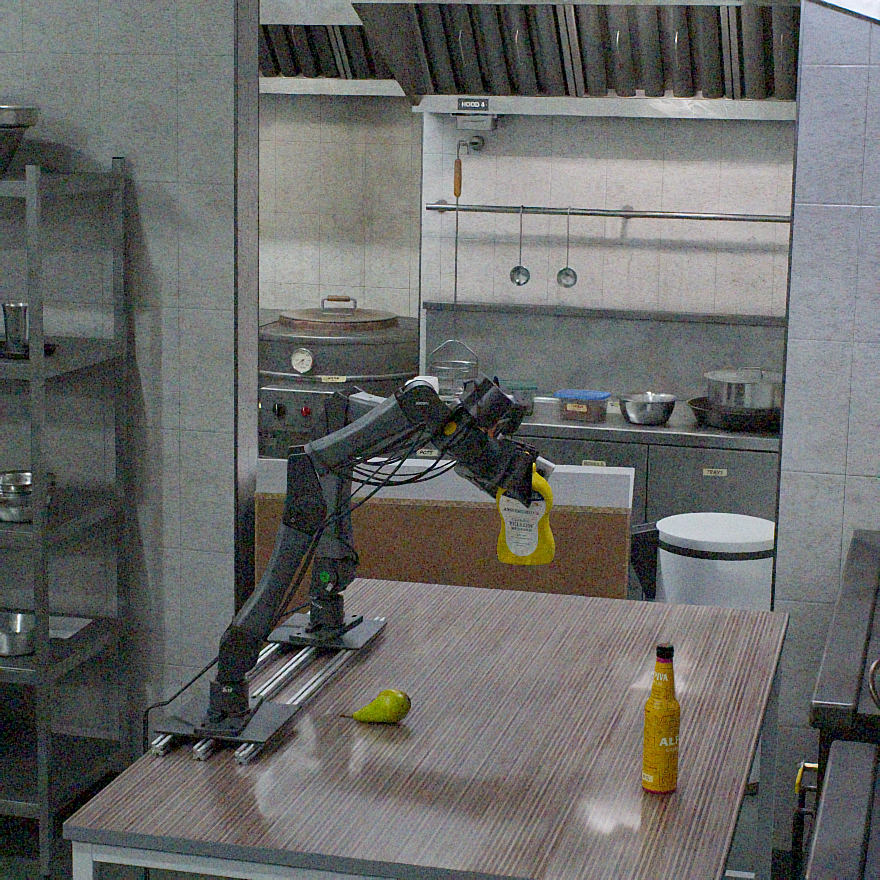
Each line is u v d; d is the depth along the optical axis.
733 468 6.137
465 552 4.583
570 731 3.199
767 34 6.222
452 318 6.970
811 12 4.144
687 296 6.776
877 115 4.144
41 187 4.173
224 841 2.708
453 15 6.382
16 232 4.722
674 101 6.473
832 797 2.711
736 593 5.016
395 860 2.652
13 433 4.819
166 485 4.733
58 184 4.251
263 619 3.102
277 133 8.114
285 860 2.685
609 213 6.690
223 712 3.150
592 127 6.761
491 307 6.870
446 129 6.899
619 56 6.328
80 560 4.831
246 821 2.783
